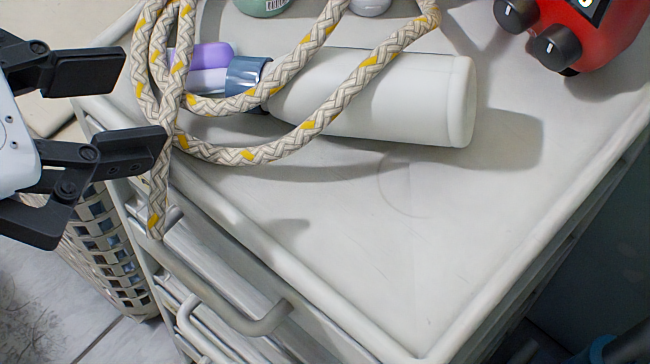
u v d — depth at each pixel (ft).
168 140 1.853
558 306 3.964
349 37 2.065
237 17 2.082
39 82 1.580
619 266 3.386
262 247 1.810
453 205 1.890
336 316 1.760
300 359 2.373
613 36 1.834
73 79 1.606
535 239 1.826
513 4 1.886
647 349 2.283
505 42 2.068
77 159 1.445
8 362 4.133
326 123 1.746
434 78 1.724
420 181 1.912
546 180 1.920
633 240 3.200
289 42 2.056
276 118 1.971
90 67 1.601
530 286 3.039
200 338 2.493
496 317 2.410
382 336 1.733
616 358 2.424
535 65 2.043
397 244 1.850
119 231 3.214
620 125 1.956
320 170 1.919
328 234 1.856
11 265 4.332
